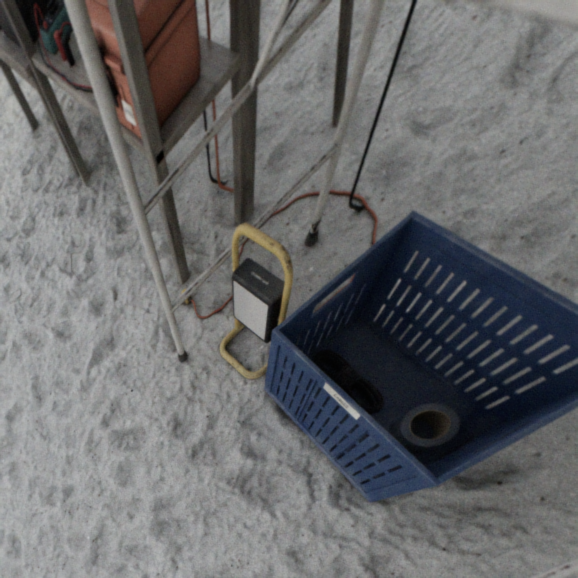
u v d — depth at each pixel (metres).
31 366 1.165
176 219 0.722
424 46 0.680
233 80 0.579
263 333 0.648
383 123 0.700
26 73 0.895
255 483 0.736
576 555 0.494
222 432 0.789
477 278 0.430
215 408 0.805
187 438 0.832
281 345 0.531
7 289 1.295
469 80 0.635
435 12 0.678
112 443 0.947
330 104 0.760
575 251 0.535
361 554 0.624
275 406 0.733
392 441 0.431
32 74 0.908
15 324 1.241
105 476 0.944
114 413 0.957
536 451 0.528
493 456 0.551
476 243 0.598
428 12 0.685
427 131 0.658
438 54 0.666
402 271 0.517
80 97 0.726
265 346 0.764
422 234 0.455
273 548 0.701
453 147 0.634
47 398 1.104
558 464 0.514
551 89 0.574
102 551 0.916
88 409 1.008
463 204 0.615
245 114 0.616
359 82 0.469
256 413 0.755
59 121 0.974
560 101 0.566
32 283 1.222
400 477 0.474
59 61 0.781
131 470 0.903
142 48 0.469
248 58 0.546
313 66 0.793
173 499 0.830
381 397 0.606
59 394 1.078
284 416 0.721
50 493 1.042
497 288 0.417
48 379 1.113
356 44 0.749
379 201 0.685
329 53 0.777
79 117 1.209
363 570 0.619
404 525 0.598
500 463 0.546
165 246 0.942
